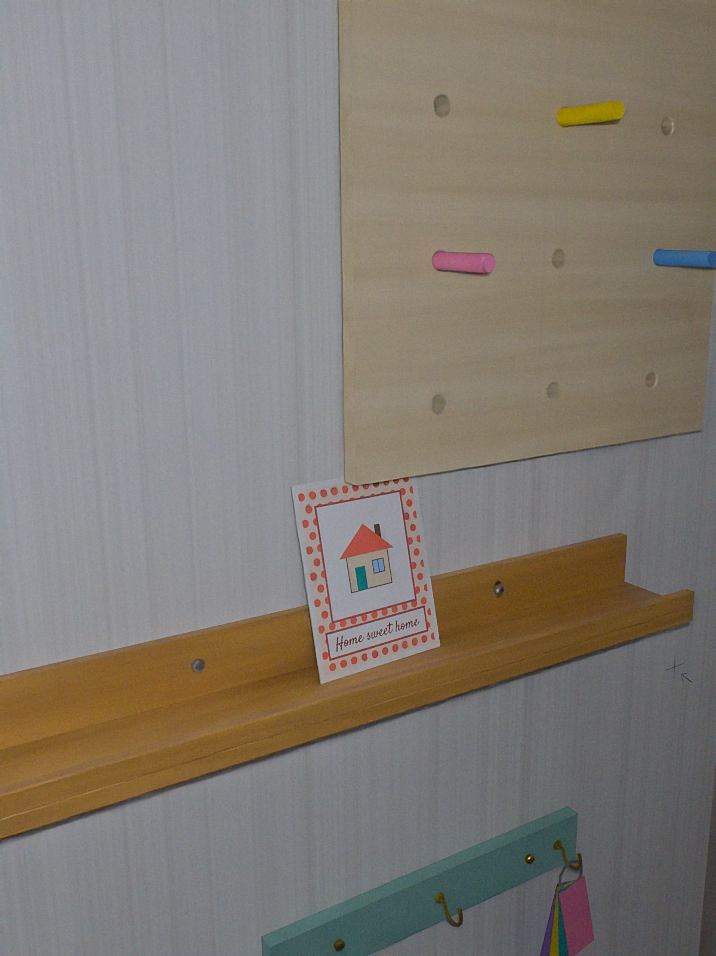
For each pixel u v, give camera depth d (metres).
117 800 0.526
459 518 0.733
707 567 0.915
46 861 0.604
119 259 0.553
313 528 0.646
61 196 0.529
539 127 0.656
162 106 0.549
